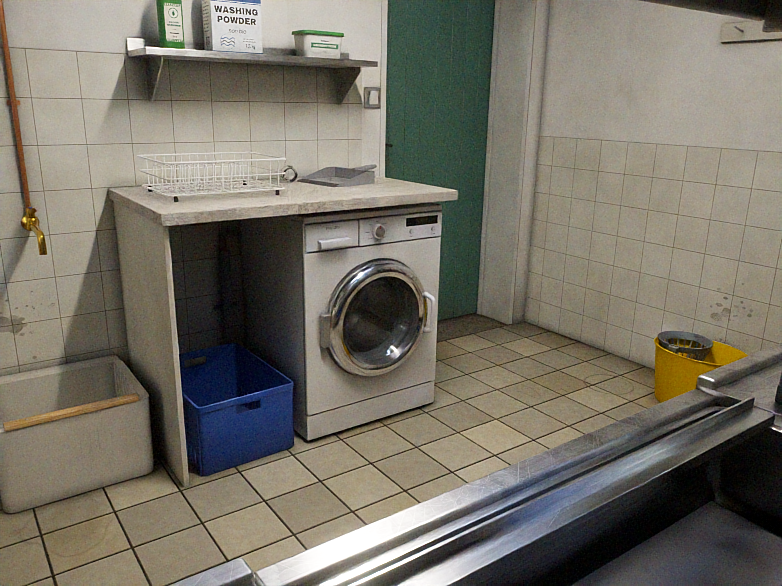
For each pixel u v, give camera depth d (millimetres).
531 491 624
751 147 2639
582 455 677
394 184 2589
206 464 2180
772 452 762
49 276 2289
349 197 2215
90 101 2231
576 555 693
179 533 1905
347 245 2257
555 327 3640
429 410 2696
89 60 2199
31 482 1980
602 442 701
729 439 706
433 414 2663
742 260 2735
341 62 2493
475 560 510
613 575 681
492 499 605
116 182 2342
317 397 2377
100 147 2284
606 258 3292
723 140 2727
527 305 3791
